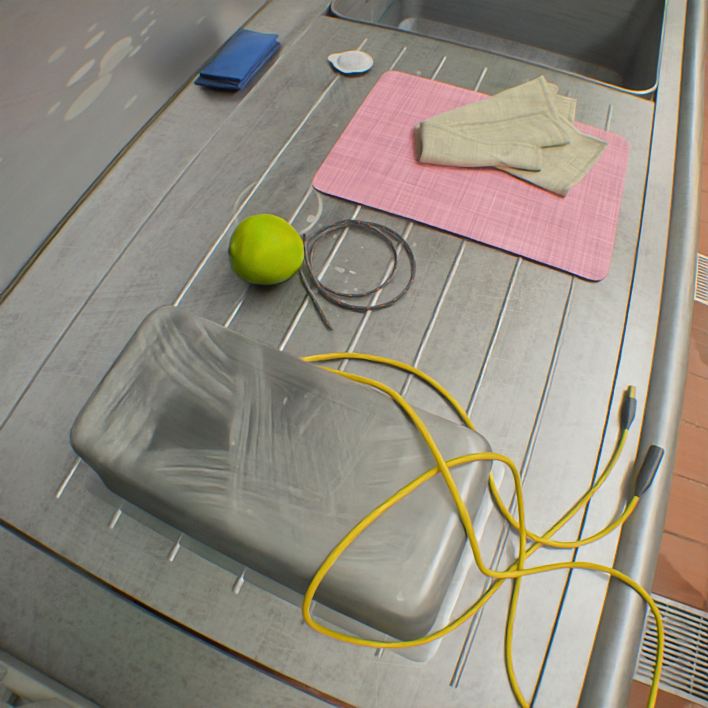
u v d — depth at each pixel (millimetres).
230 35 735
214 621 389
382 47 728
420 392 479
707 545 1211
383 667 374
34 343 499
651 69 756
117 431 357
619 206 579
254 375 377
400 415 363
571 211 574
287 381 375
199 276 539
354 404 366
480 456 344
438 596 312
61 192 554
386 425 359
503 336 505
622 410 464
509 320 513
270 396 369
